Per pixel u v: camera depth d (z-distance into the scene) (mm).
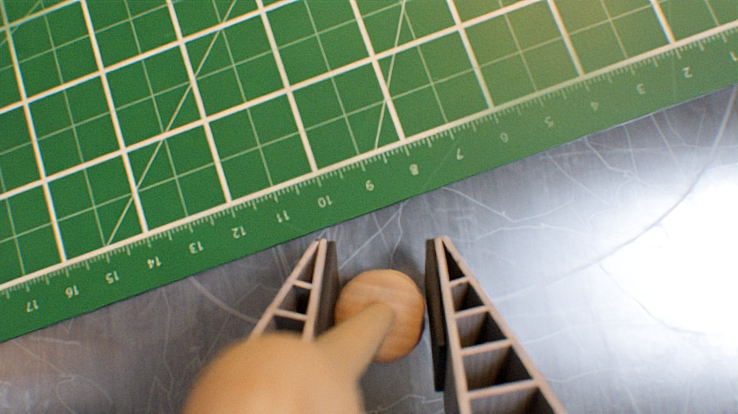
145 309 147
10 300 148
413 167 141
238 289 145
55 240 149
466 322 103
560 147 141
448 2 146
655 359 132
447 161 141
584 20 142
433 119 142
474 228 140
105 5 156
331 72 147
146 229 147
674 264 134
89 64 155
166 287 147
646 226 136
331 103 146
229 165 147
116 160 150
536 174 140
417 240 141
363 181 142
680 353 132
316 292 110
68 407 145
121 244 147
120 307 147
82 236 148
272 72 149
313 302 107
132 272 146
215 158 147
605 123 138
